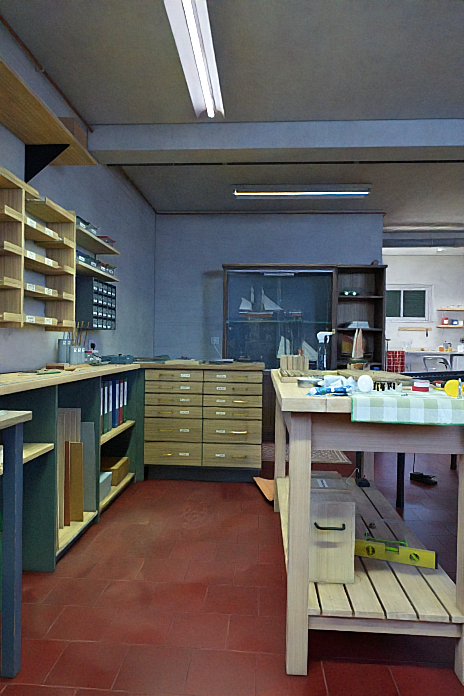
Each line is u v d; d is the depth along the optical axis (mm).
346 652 1486
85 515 2433
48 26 2147
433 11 2013
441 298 7358
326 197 4287
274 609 1721
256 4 1988
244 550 2210
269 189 4183
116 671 1385
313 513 1524
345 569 1519
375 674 1389
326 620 1386
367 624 1378
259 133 3034
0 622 1616
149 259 4883
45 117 2030
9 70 1681
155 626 1607
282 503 2278
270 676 1374
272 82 2578
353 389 1404
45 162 2309
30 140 2266
